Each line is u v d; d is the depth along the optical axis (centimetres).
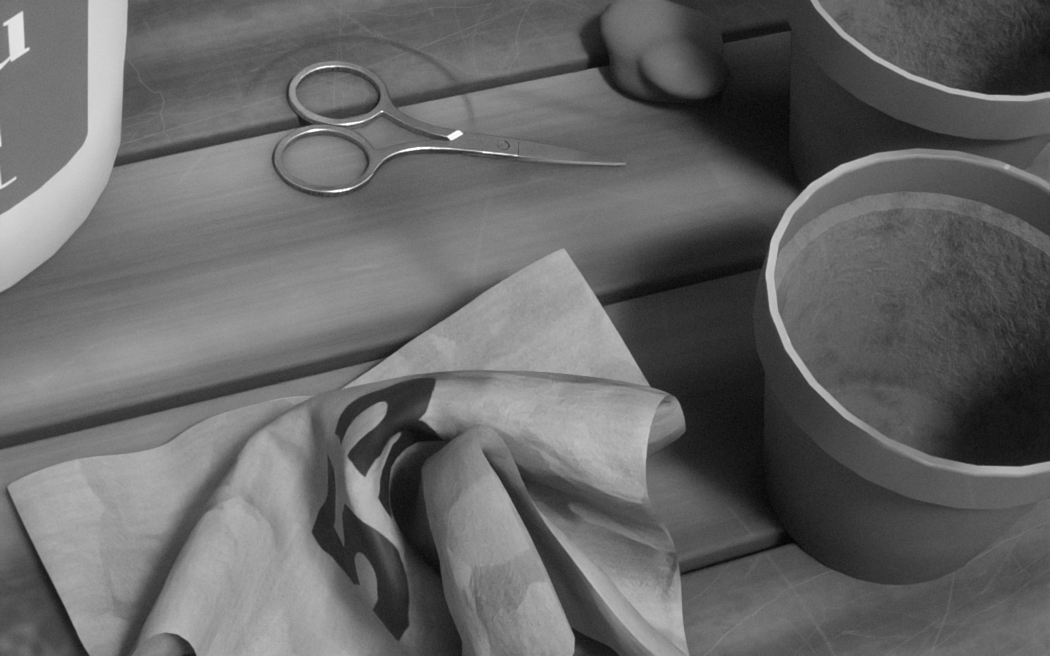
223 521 50.4
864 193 54.2
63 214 57.9
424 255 60.6
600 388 48.7
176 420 56.2
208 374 57.2
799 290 54.5
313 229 60.7
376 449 48.2
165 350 57.5
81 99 54.8
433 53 65.7
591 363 55.4
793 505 54.4
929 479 48.0
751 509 56.6
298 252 60.2
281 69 64.5
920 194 54.7
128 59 64.1
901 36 65.5
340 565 51.6
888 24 65.1
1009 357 56.6
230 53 64.7
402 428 48.3
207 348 57.7
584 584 49.0
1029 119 55.9
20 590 52.4
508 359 55.4
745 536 56.0
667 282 61.5
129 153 61.9
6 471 54.5
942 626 54.9
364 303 59.3
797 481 53.1
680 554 55.4
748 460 57.5
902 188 54.6
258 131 63.3
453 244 61.0
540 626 43.5
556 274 56.1
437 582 49.5
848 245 54.9
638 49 64.3
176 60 64.3
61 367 56.7
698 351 59.6
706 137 64.8
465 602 45.0
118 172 61.2
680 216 62.7
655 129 64.7
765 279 50.3
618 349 55.5
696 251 61.9
